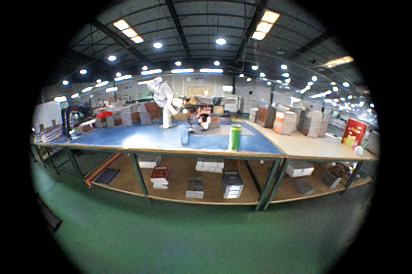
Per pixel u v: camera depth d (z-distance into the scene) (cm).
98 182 113.8
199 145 86.6
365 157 73.3
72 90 652.5
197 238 87.8
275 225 94.3
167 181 119.1
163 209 114.6
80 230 64.9
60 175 126.4
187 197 112.0
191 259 69.7
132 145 84.1
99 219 85.3
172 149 79.6
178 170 153.1
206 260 69.4
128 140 93.9
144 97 727.9
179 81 680.3
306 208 105.5
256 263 63.4
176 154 85.0
